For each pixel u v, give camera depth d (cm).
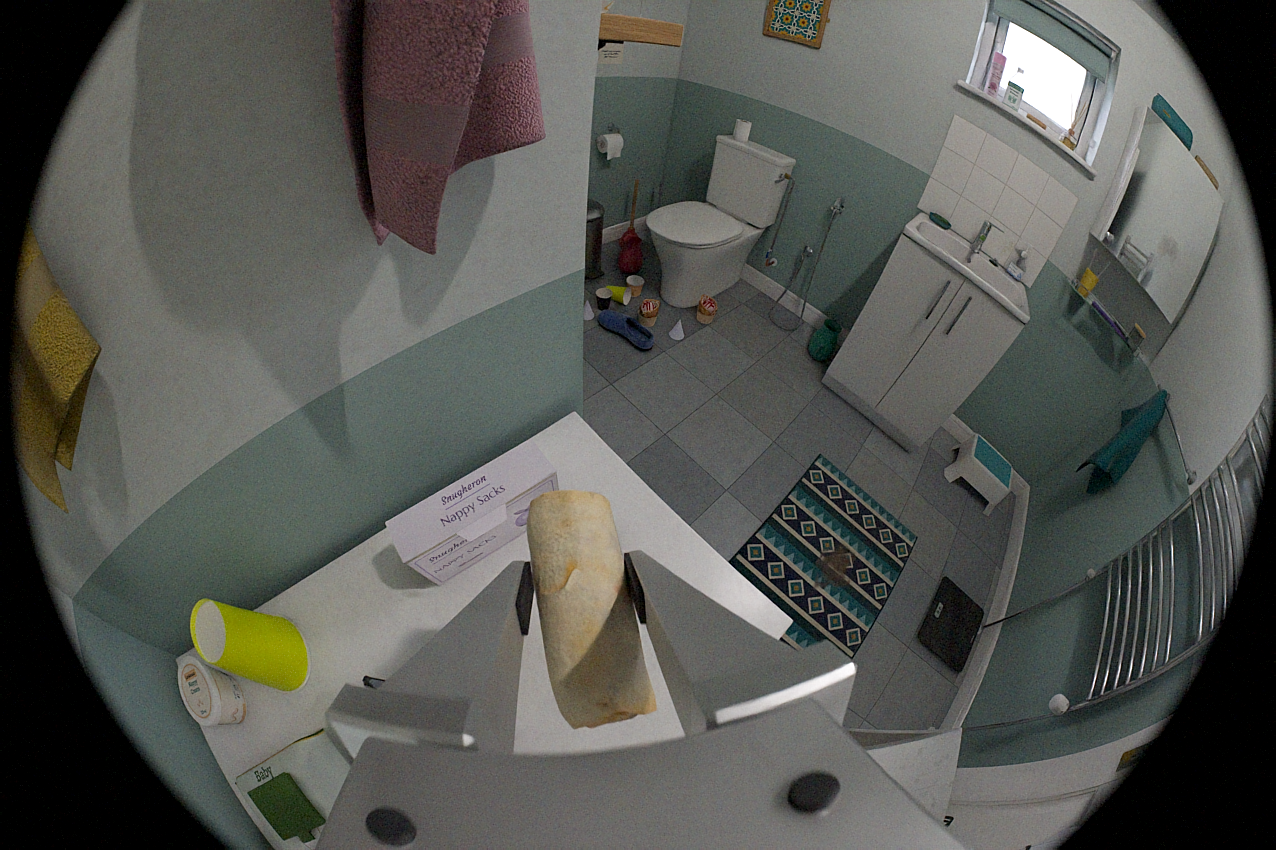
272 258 15.0
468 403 35.1
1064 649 43.4
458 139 13.1
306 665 20.4
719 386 162.9
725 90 167.3
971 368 108.7
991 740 41.9
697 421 149.5
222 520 18.0
